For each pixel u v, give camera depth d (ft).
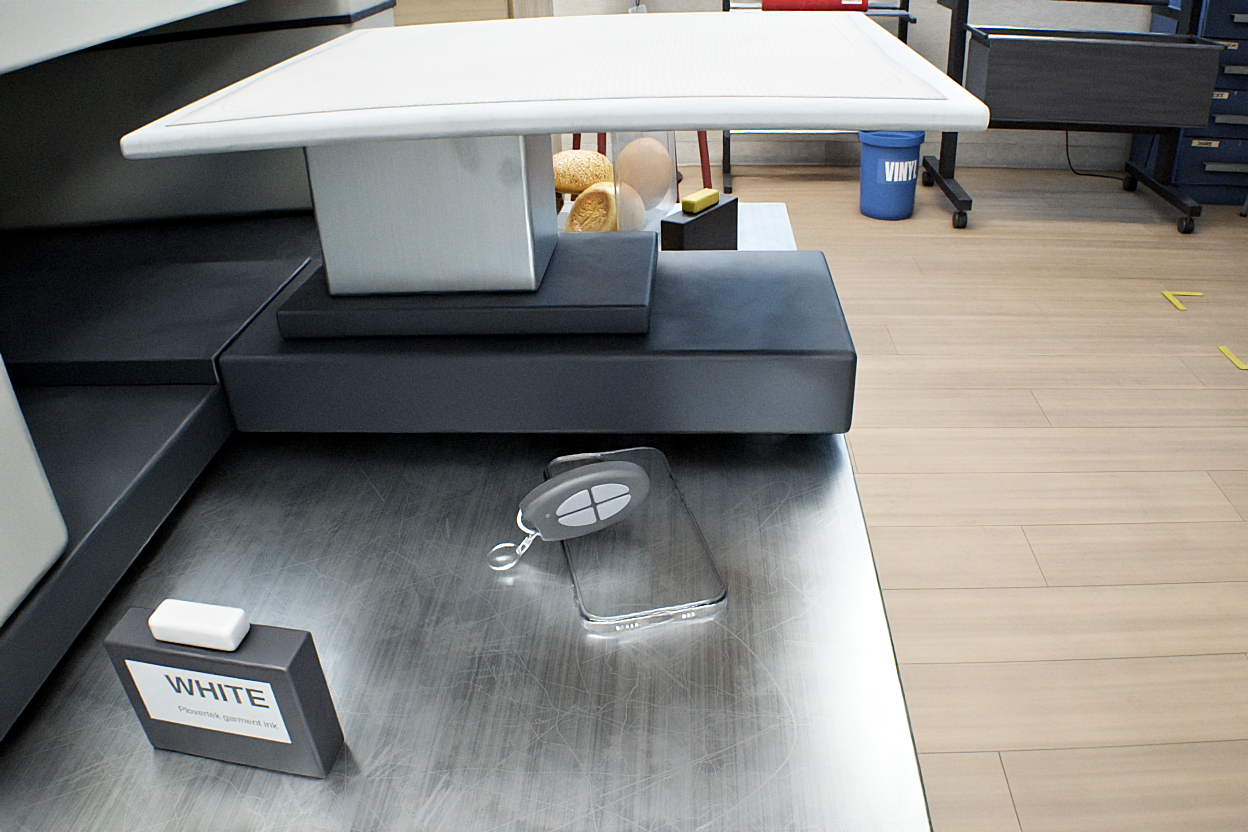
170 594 1.601
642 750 1.287
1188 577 5.127
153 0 1.623
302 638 1.191
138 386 1.962
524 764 1.271
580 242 2.207
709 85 1.422
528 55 1.776
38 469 1.354
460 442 2.027
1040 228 10.406
